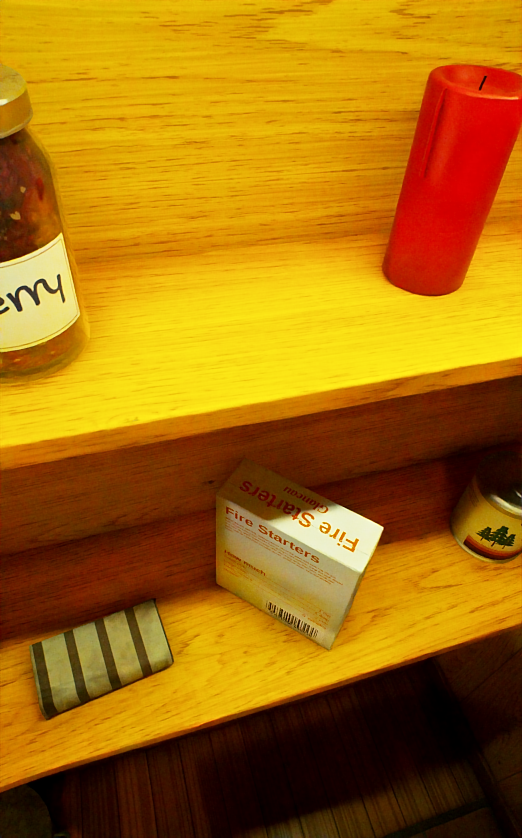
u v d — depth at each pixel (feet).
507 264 1.390
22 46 0.948
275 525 1.514
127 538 2.084
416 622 1.931
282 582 1.701
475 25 1.142
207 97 1.092
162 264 1.294
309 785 4.494
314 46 1.079
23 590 1.923
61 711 1.649
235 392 1.021
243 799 4.399
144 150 1.132
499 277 1.346
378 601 1.975
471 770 4.634
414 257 1.215
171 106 1.085
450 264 1.208
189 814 4.313
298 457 2.109
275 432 1.952
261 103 1.131
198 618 1.894
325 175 1.291
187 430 1.013
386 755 4.674
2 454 0.921
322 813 4.368
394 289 1.282
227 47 1.037
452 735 4.809
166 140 1.131
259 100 1.125
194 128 1.129
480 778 4.533
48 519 1.933
